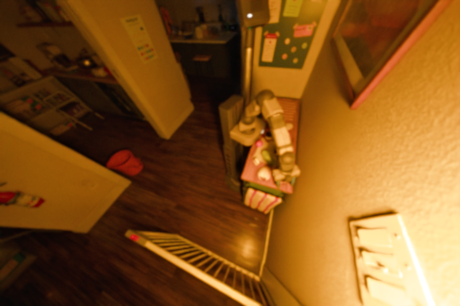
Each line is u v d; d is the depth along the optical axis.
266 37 1.225
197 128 2.518
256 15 0.557
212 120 2.637
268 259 1.051
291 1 1.004
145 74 1.721
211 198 1.673
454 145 0.188
